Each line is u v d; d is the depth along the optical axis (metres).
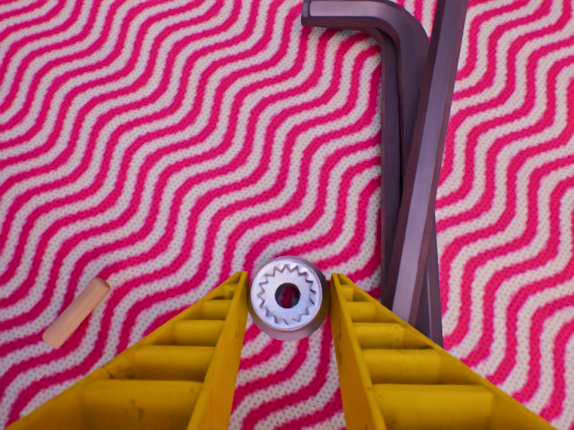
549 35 0.193
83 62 0.196
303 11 0.177
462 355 0.157
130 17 0.202
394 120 0.163
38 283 0.168
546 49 0.191
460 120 0.182
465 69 0.189
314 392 0.155
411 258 0.132
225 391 0.098
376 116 0.184
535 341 0.157
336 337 0.128
